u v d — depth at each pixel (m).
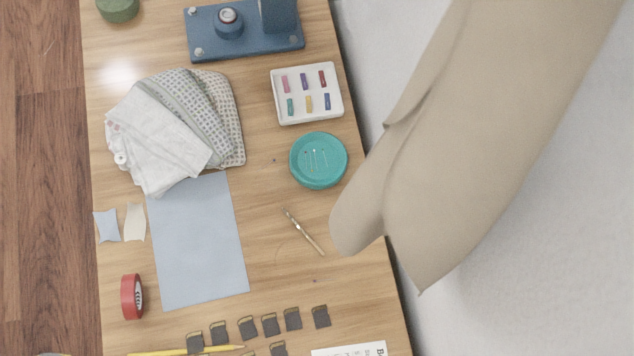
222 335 0.901
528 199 0.503
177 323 0.906
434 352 0.883
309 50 1.085
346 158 0.988
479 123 0.317
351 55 1.123
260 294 0.927
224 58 1.062
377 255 0.957
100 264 0.932
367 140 1.103
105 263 0.933
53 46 2.033
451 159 0.350
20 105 1.950
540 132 0.314
